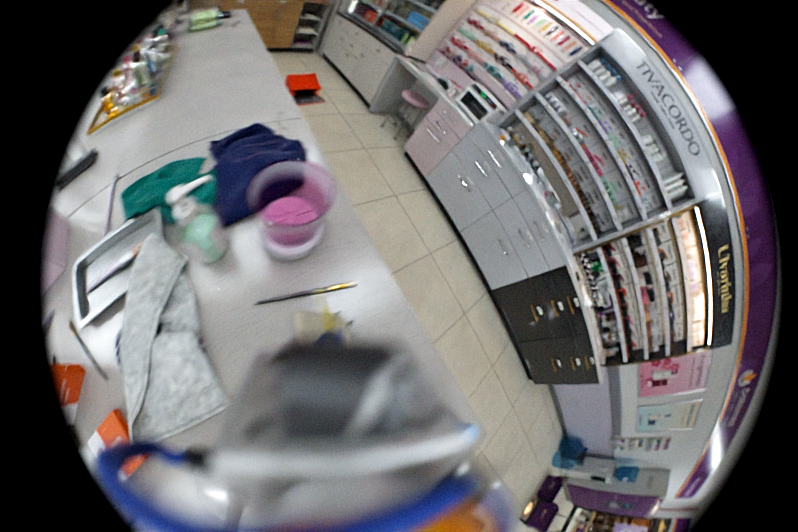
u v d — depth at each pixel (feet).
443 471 0.193
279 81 1.184
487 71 3.697
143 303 0.437
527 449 5.828
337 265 1.137
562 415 7.324
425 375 0.305
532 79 3.159
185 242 0.587
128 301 0.379
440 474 0.193
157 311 0.488
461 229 5.922
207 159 0.790
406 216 5.528
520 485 5.217
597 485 5.071
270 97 1.108
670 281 2.729
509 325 6.146
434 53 4.243
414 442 0.177
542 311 5.062
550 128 3.662
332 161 4.748
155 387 0.419
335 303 1.077
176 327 0.581
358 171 5.100
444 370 1.320
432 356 1.302
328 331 0.554
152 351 0.445
